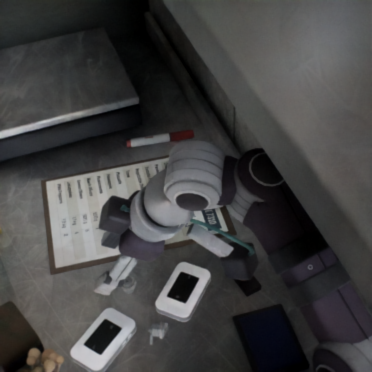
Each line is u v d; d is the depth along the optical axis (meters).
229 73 0.327
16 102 1.210
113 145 1.229
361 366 0.381
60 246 1.044
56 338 0.924
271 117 0.287
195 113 1.287
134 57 1.447
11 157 1.192
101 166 1.187
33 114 1.181
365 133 0.272
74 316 0.950
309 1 0.355
